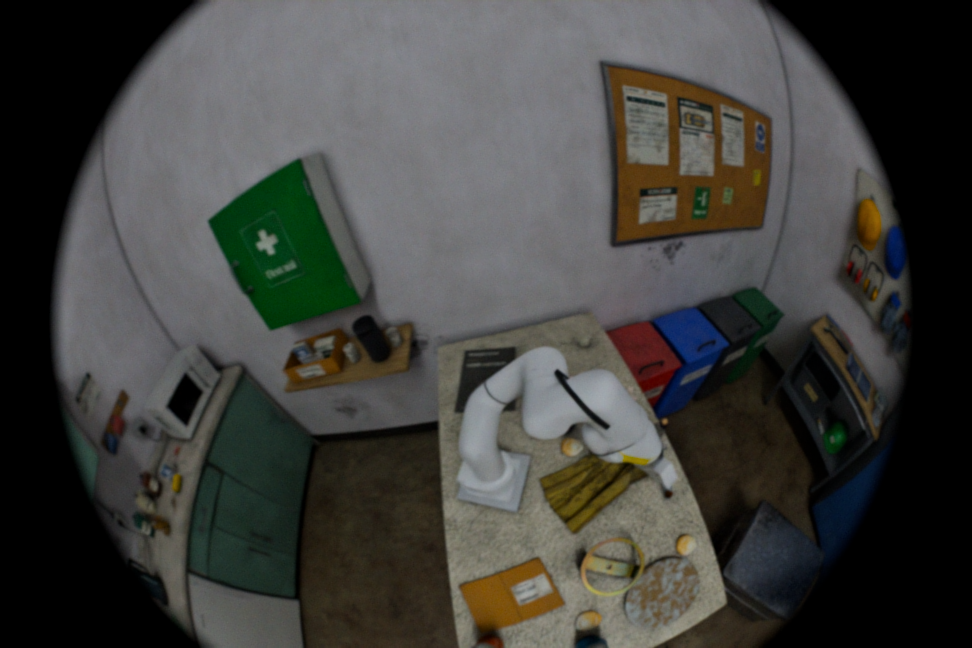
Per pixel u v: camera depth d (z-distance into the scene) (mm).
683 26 339
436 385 1382
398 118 627
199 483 572
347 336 1112
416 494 1329
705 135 656
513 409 859
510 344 1097
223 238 579
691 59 447
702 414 1278
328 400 1383
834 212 414
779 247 1023
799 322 937
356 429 1602
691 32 347
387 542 1100
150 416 606
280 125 540
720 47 343
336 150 650
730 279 1183
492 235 917
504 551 521
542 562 478
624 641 227
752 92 446
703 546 356
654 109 618
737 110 538
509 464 640
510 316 1153
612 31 440
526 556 500
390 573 949
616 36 453
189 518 399
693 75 497
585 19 421
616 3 346
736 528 579
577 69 557
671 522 454
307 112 543
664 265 1074
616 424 350
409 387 1370
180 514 375
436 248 922
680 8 268
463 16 423
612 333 1210
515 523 578
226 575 389
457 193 809
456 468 736
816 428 580
